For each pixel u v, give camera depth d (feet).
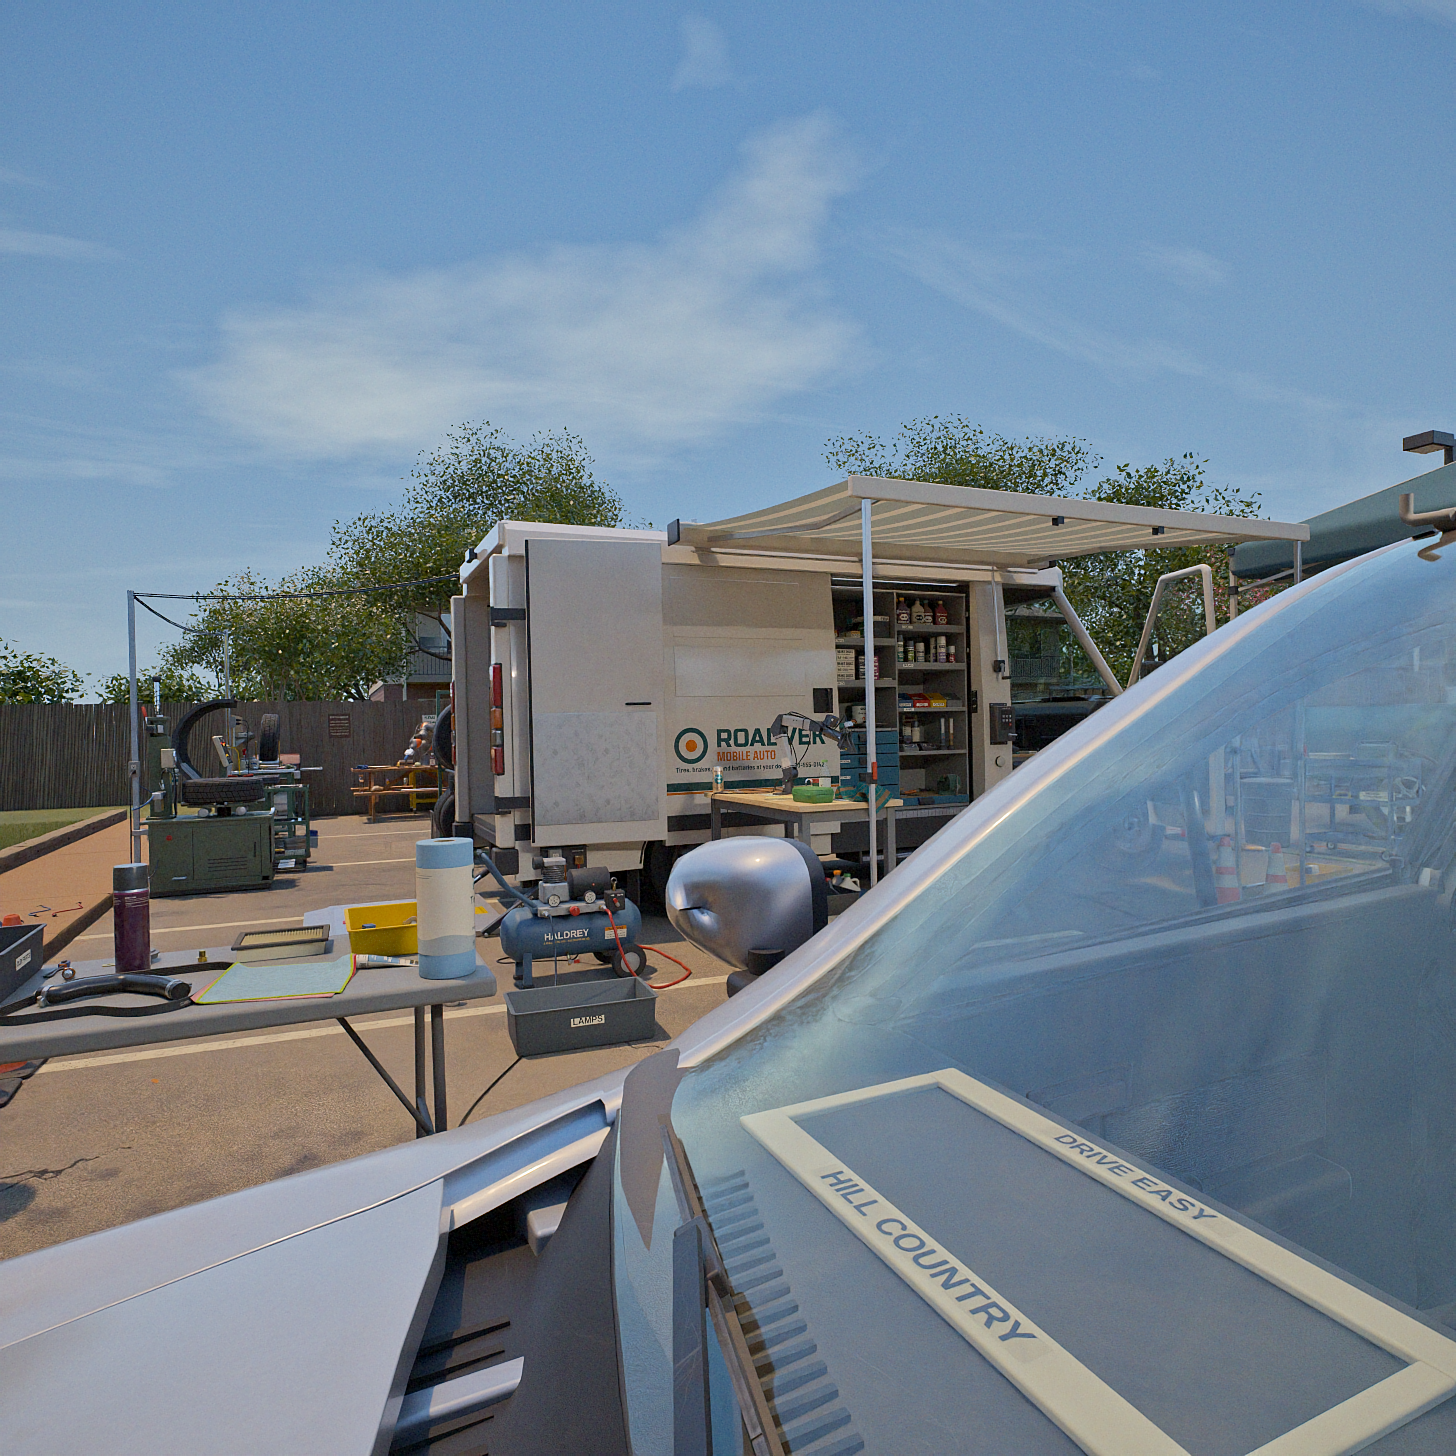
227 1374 1.428
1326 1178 3.187
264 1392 1.367
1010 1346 1.154
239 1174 8.560
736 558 19.784
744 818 19.469
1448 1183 3.816
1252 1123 3.204
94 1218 7.828
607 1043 11.839
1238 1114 3.171
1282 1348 1.162
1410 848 3.772
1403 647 2.930
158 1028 5.408
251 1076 11.027
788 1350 1.198
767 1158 1.695
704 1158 1.716
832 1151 1.701
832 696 20.382
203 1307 1.651
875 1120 1.814
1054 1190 1.547
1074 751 2.411
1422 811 3.750
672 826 18.795
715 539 18.550
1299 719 16.512
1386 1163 3.590
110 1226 7.693
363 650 51.104
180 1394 1.399
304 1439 1.251
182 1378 1.440
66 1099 10.441
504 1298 1.767
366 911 7.605
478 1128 2.215
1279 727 44.261
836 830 20.481
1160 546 18.133
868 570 12.707
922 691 24.157
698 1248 1.221
